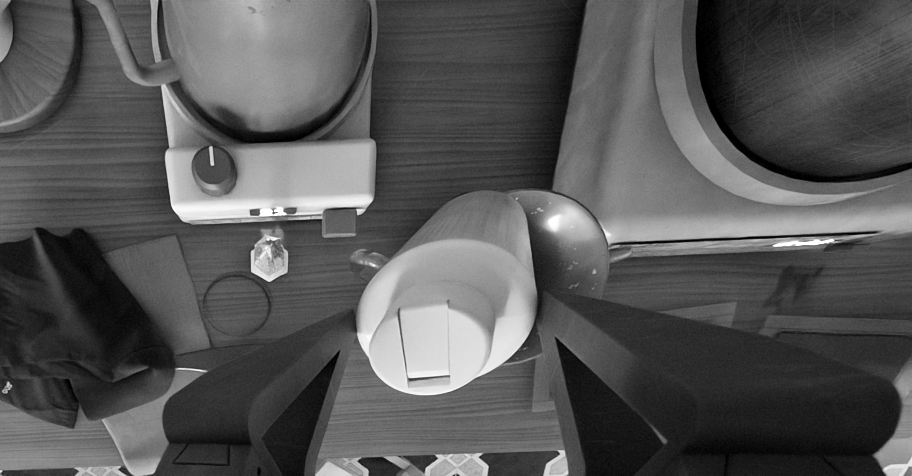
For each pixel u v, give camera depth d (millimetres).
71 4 325
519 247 121
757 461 56
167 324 432
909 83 208
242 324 433
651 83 278
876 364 440
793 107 243
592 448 93
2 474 1466
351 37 276
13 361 441
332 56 277
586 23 316
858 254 407
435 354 107
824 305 426
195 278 416
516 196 239
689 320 77
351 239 402
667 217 308
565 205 241
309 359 103
